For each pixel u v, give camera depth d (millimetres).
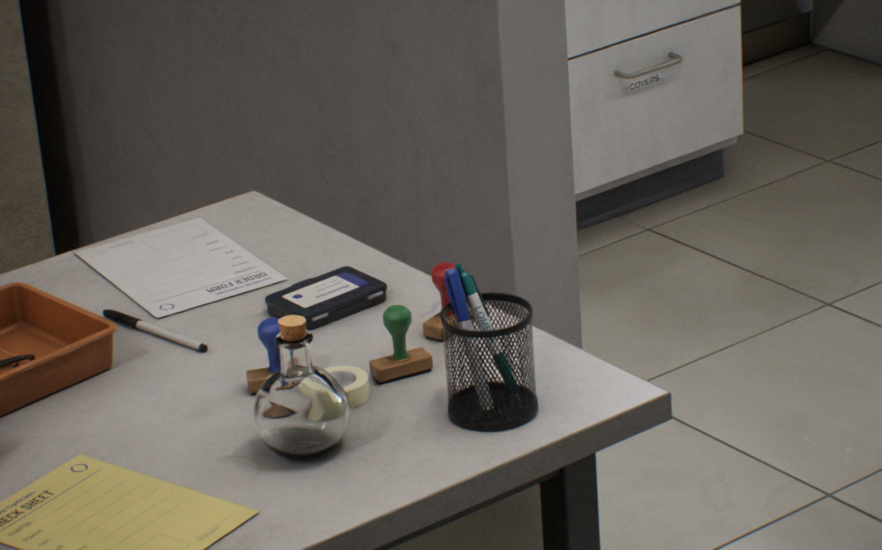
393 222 3162
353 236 3254
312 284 2466
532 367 2222
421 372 2306
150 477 2153
